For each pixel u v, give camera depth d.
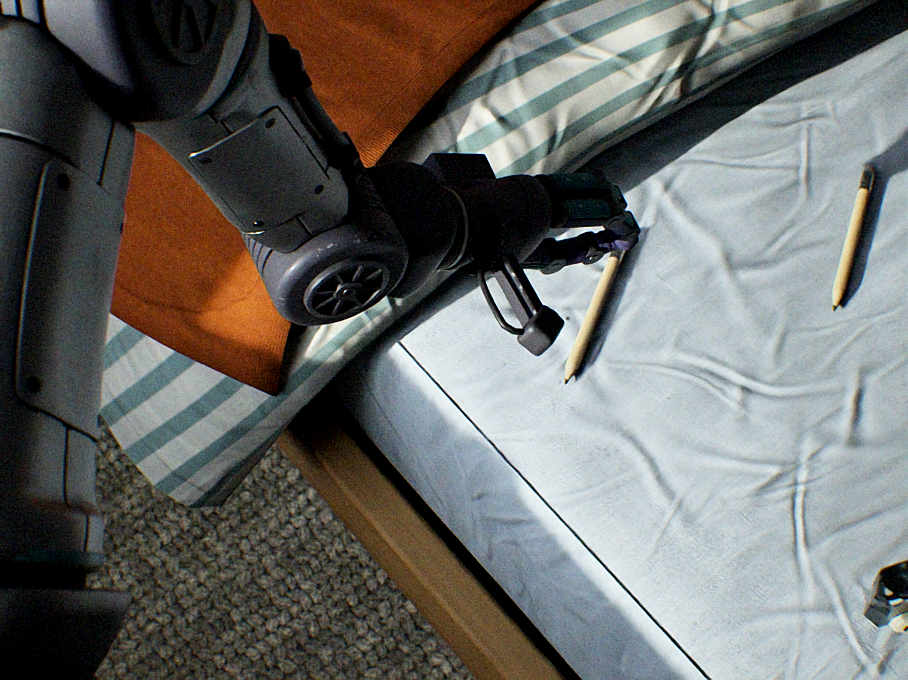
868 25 0.981
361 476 1.030
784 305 0.894
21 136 0.434
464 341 0.893
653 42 0.868
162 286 0.882
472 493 0.902
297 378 0.895
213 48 0.497
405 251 0.675
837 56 0.971
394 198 0.699
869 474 0.844
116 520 1.446
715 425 0.862
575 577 0.849
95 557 0.427
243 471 0.973
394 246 0.666
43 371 0.423
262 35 0.553
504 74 0.861
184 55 0.470
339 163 0.630
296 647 1.385
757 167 0.936
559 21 0.868
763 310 0.893
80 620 0.415
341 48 0.877
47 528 0.408
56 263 0.433
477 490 0.891
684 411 0.867
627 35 0.867
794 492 0.842
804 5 0.885
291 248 0.649
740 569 0.824
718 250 0.912
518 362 0.885
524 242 0.732
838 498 0.839
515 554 0.907
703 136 0.948
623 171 0.939
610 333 0.890
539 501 0.856
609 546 0.839
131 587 1.416
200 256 0.866
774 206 0.924
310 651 1.382
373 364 0.922
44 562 0.406
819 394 0.867
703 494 0.844
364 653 1.380
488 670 0.999
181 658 1.384
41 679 0.419
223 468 0.955
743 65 0.904
